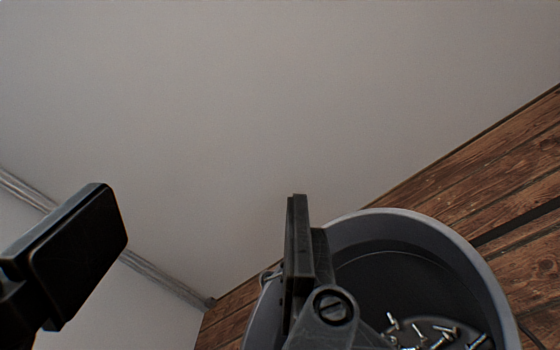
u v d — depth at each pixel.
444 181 0.603
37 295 0.075
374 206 0.711
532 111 0.564
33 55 0.582
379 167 0.680
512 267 0.404
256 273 0.892
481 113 0.603
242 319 0.784
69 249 0.083
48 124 0.660
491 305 0.209
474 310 0.332
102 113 0.640
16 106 0.640
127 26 0.547
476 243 0.464
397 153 0.659
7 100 0.634
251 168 0.697
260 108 0.618
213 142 0.665
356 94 0.594
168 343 0.809
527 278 0.383
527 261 0.396
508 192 0.485
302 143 0.657
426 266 0.349
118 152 0.690
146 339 0.770
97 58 0.579
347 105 0.607
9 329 0.070
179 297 0.924
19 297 0.070
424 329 0.429
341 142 0.651
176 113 0.633
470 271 0.240
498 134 0.586
